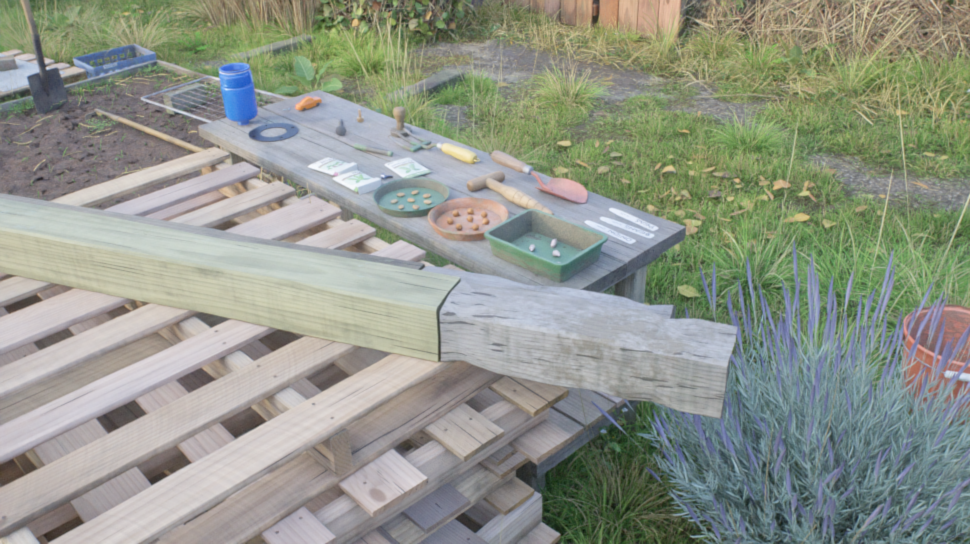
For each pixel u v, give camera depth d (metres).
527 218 2.104
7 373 1.634
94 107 4.736
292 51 5.478
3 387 1.598
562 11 6.153
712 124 4.555
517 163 2.346
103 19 6.374
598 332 1.489
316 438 1.459
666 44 5.503
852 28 5.210
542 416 1.811
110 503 1.511
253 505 1.474
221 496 1.356
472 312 1.558
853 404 2.160
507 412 1.723
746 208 3.625
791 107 4.684
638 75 5.289
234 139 2.694
